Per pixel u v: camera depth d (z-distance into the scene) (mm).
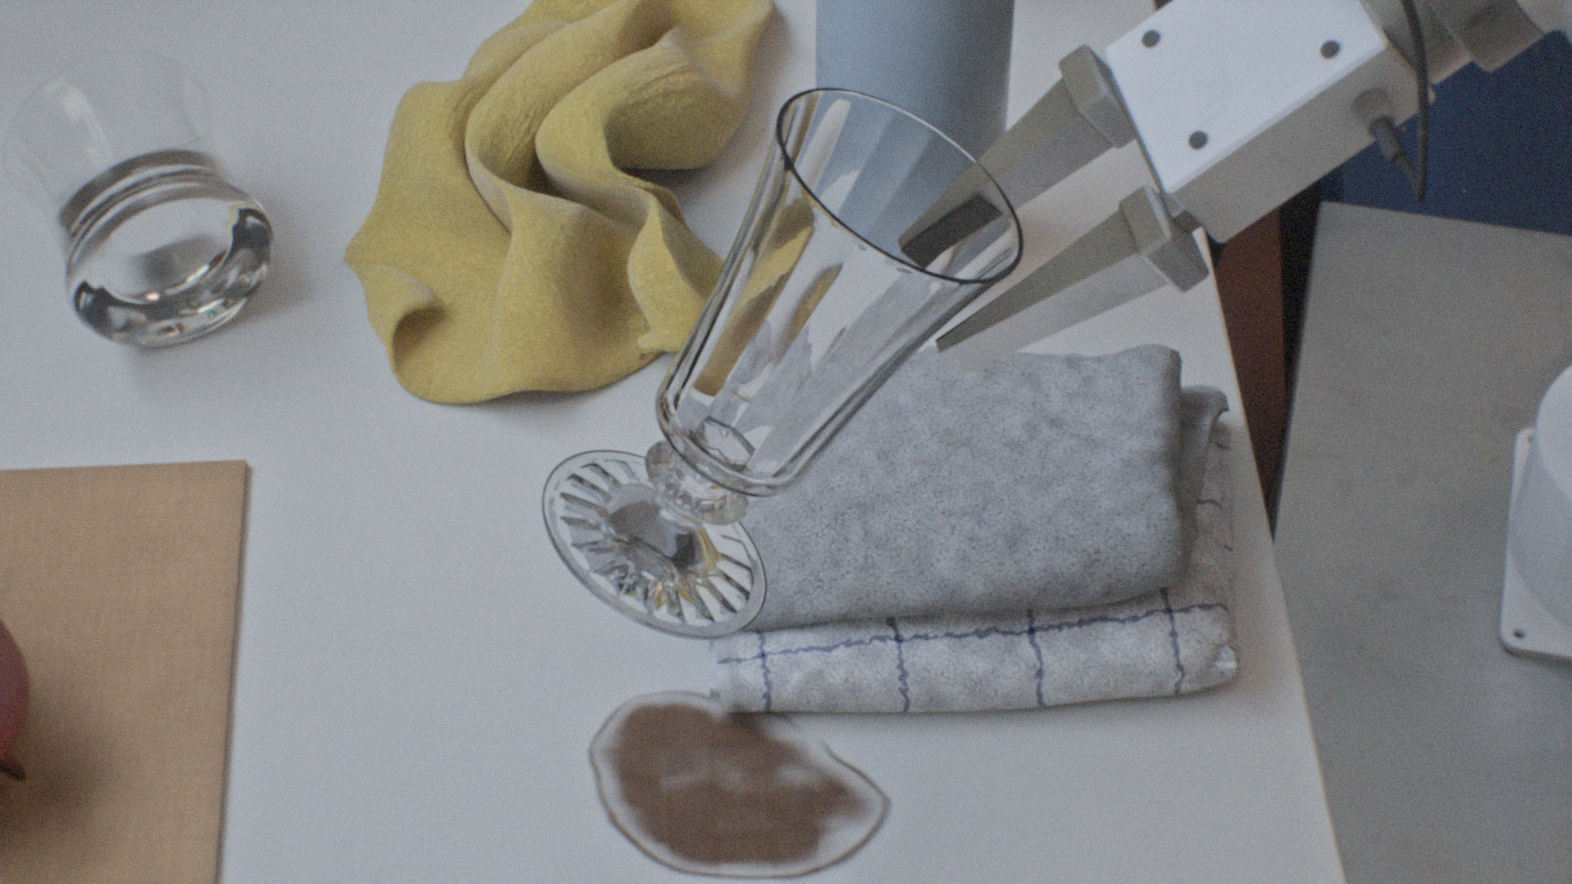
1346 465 1438
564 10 1459
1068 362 1264
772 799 1195
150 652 1237
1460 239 1535
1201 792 1198
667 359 1348
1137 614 1214
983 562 1203
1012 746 1213
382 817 1190
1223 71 991
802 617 1214
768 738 1214
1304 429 1452
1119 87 1032
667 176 1423
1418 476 1433
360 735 1216
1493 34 959
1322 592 1388
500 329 1320
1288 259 1625
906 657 1210
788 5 1501
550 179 1386
